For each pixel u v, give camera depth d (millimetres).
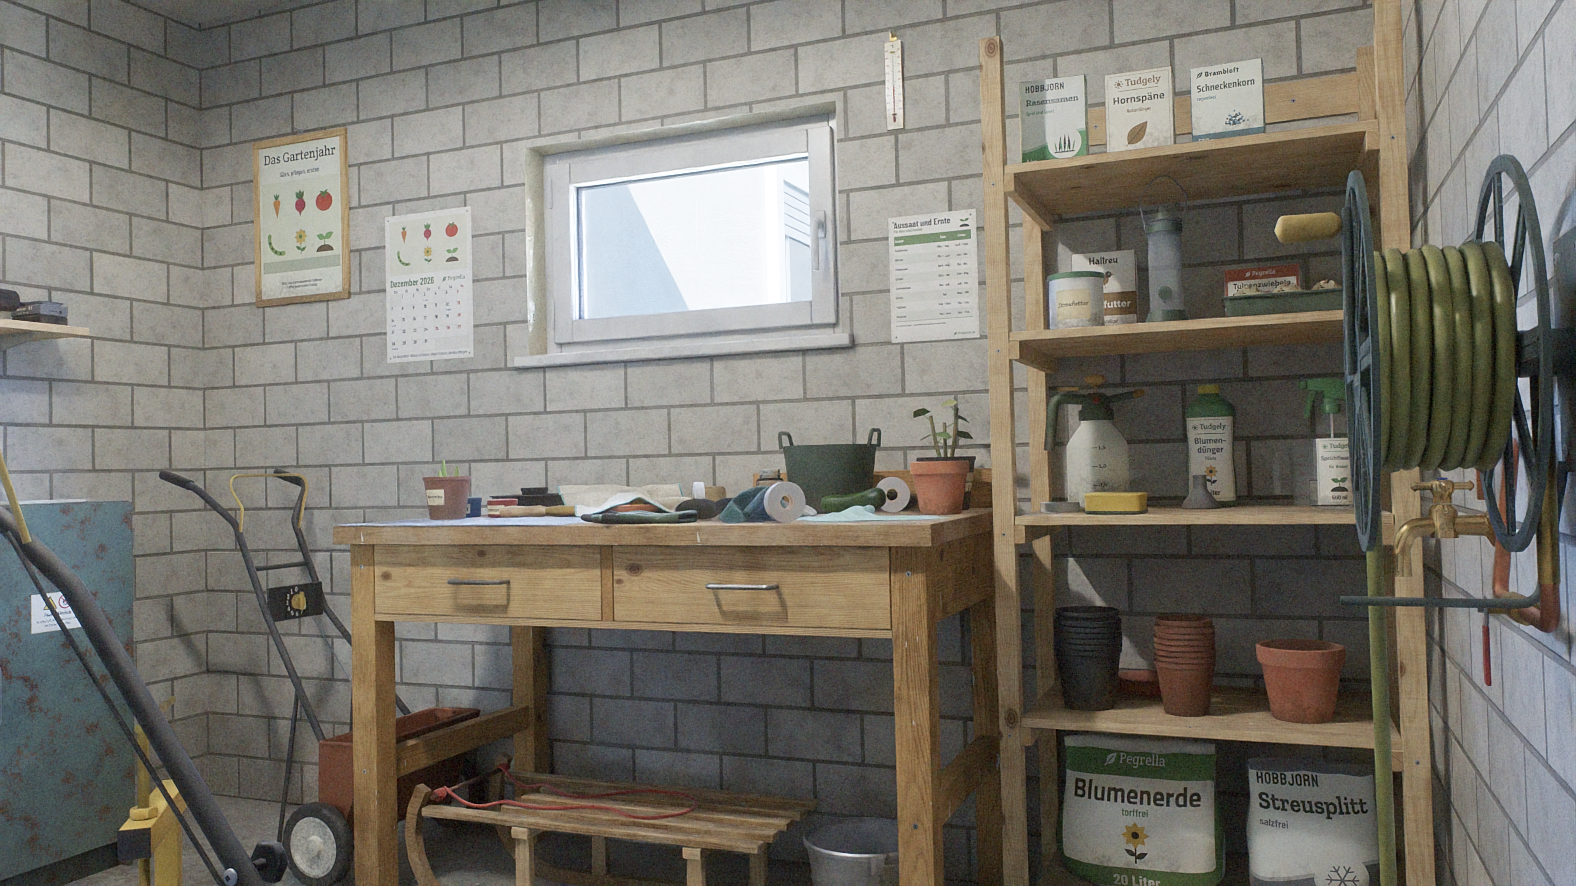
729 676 2937
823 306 2922
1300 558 2435
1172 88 2239
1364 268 1048
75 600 1181
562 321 3218
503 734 2957
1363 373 1089
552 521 2464
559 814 2487
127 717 2953
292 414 3508
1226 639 2488
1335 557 2410
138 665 3408
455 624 3265
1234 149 2104
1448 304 1018
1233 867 2381
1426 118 1962
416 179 3341
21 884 2735
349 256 3425
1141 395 2427
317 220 3468
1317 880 2112
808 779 2851
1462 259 1055
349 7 3446
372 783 2523
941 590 2197
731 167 3066
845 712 2817
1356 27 2409
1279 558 2451
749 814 2434
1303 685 2098
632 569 2283
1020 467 2663
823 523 2116
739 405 2938
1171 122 2236
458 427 3271
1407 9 2153
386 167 3384
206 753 3614
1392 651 2325
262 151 3554
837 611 2117
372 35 3411
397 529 2469
